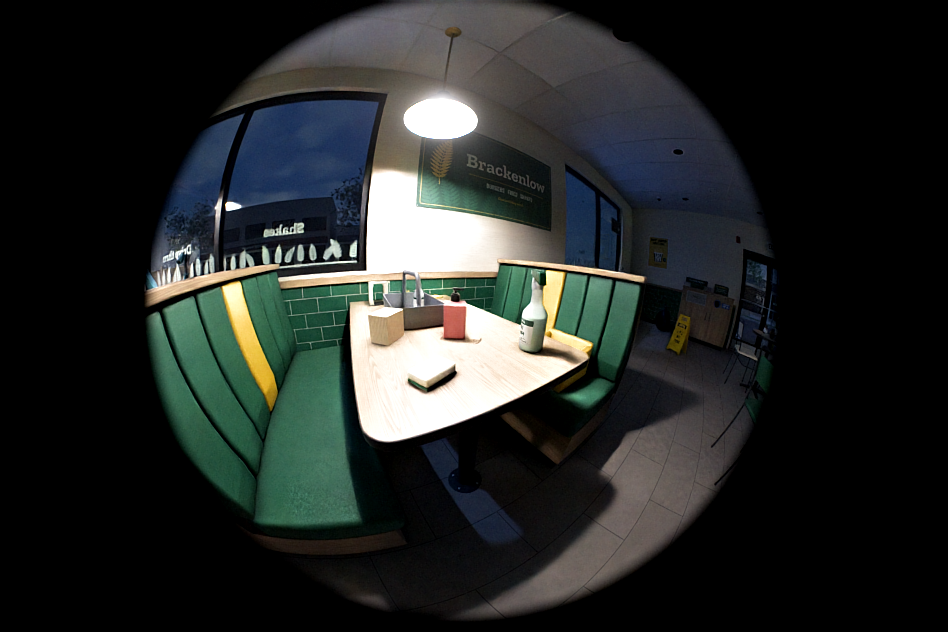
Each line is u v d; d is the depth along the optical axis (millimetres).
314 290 1089
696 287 2238
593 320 1011
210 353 248
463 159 1369
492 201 1595
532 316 642
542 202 1891
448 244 1503
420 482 758
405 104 1005
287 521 163
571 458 865
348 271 1231
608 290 939
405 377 483
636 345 2379
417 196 1287
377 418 332
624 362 877
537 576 230
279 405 580
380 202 1180
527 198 1778
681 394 1117
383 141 1048
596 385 879
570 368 536
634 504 421
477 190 1501
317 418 581
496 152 1490
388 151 1092
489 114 1350
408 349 639
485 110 1319
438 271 1515
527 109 1380
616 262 3493
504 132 1477
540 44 477
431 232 1414
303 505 238
